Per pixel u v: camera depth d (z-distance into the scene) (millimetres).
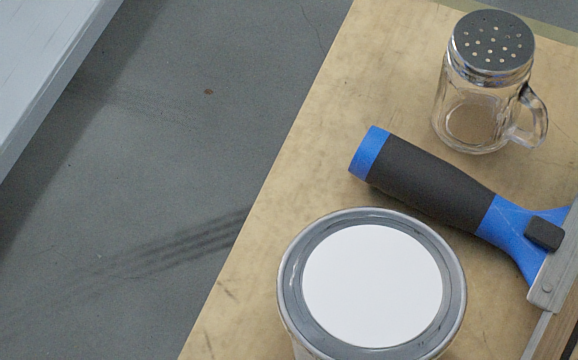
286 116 1608
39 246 1498
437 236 700
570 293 771
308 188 818
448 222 790
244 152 1577
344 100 855
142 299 1466
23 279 1474
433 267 688
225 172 1561
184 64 1645
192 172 1559
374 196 816
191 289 1475
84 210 1526
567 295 764
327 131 842
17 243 1499
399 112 851
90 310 1456
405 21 893
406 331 667
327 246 693
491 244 800
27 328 1441
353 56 875
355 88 861
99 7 1405
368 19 893
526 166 832
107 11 1430
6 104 1321
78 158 1564
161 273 1484
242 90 1627
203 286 1477
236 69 1644
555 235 776
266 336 762
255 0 1706
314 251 691
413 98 858
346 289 679
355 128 844
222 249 1503
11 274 1477
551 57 880
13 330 1440
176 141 1582
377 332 667
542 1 1721
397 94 859
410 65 873
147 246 1502
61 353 1427
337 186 819
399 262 689
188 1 1701
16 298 1461
